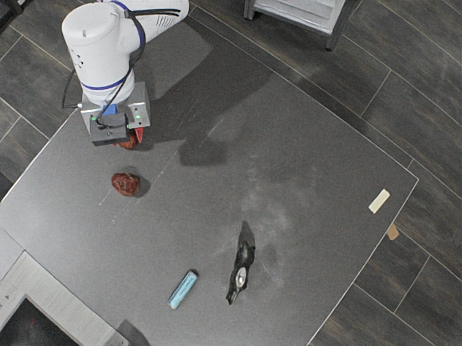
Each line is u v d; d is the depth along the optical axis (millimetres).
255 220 1003
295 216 1001
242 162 1031
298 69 2058
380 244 1881
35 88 2090
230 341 951
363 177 1013
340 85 2036
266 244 991
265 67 1076
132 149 1047
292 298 965
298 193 1011
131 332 962
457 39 2073
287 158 1029
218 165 1031
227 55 1086
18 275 996
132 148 1047
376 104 2011
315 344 1807
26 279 993
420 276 1843
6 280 994
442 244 1866
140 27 782
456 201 1903
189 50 1093
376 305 1828
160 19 809
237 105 1059
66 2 2185
